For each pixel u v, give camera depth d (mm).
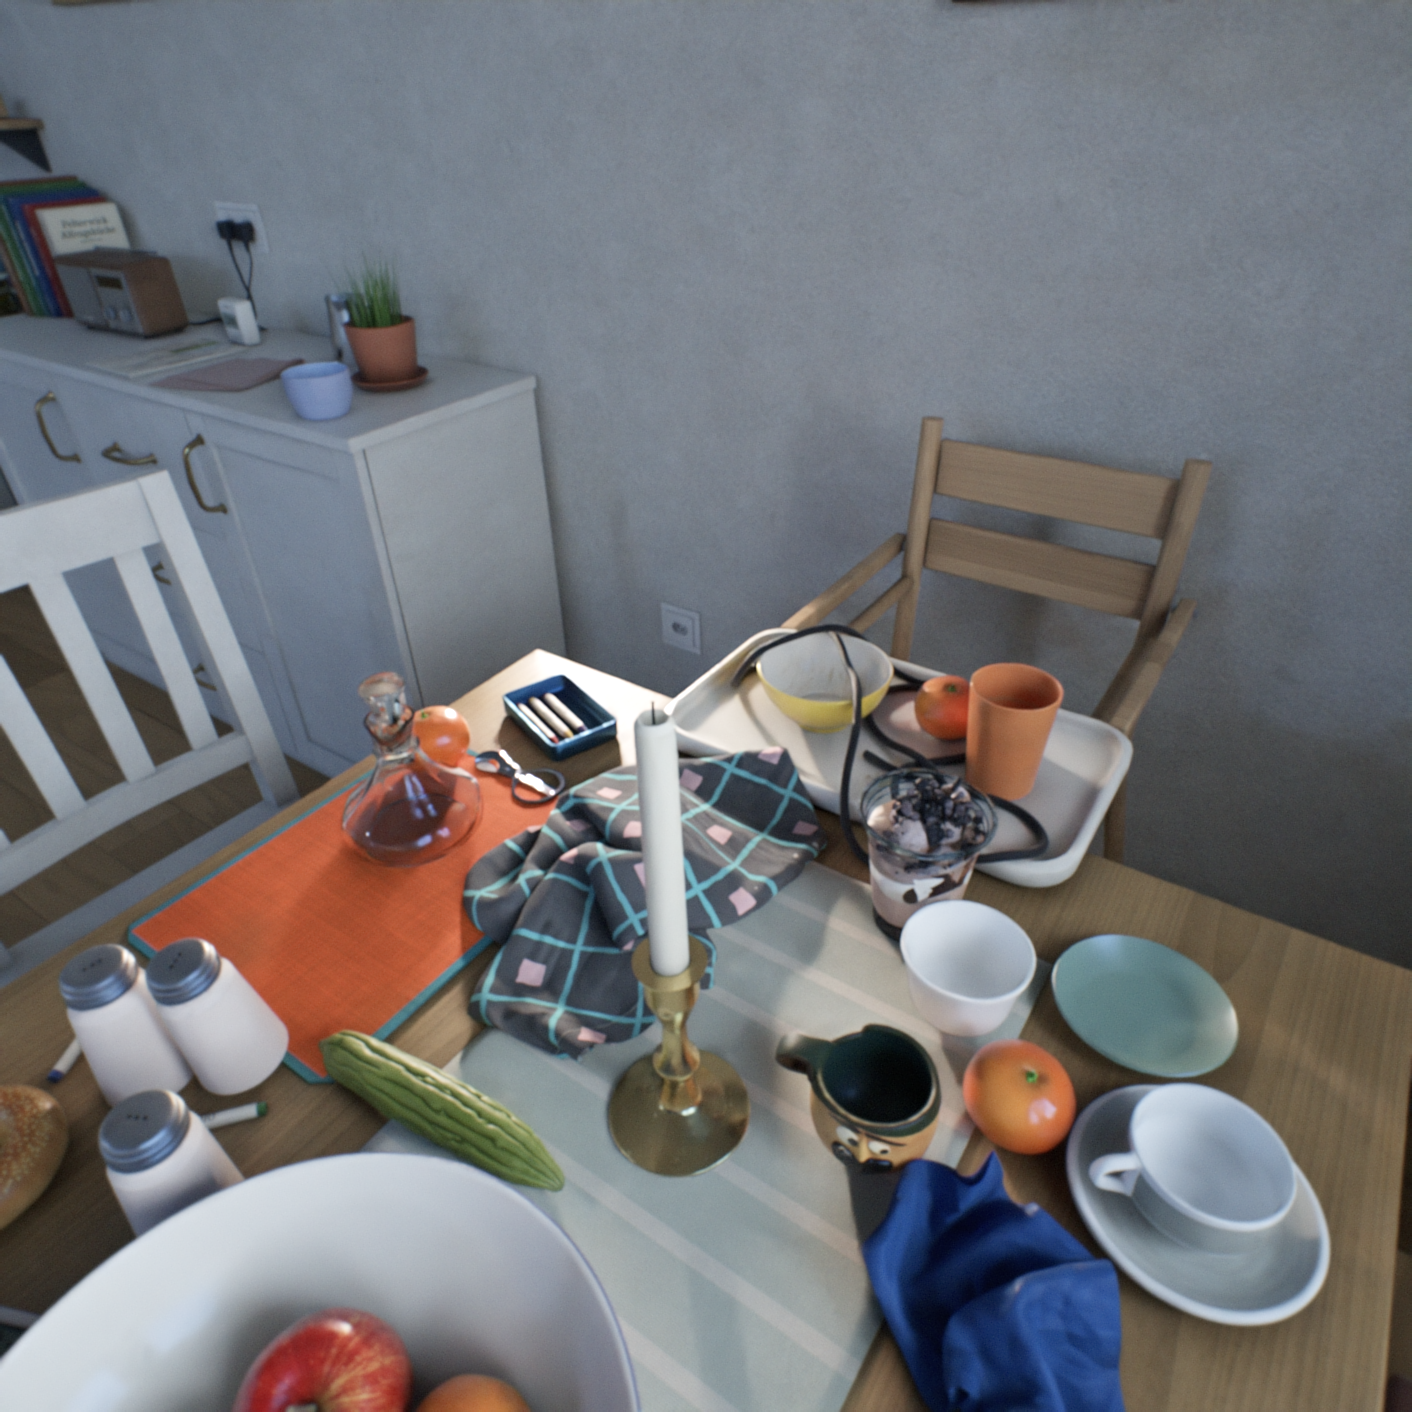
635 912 692
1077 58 1034
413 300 1787
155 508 1111
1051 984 678
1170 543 1048
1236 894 1402
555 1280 450
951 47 1096
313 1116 606
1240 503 1150
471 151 1549
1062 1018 654
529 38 1394
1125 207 1074
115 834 1978
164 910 754
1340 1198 549
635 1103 597
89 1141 597
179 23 1791
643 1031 647
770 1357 487
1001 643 1424
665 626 1808
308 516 1607
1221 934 712
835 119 1205
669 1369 484
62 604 1080
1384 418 1032
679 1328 499
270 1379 407
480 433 1630
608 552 1811
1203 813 1370
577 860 731
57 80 2088
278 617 1842
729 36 1231
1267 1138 522
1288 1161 506
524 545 1804
